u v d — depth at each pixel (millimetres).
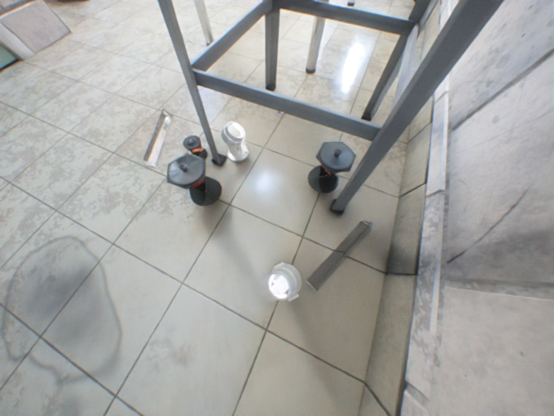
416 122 451
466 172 248
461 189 245
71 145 449
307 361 274
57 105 512
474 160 243
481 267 181
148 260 335
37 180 406
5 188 397
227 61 603
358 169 241
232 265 332
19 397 251
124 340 283
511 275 155
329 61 606
